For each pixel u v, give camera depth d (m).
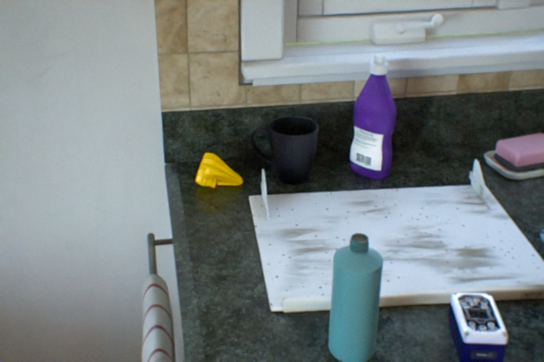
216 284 1.130
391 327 1.052
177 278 1.164
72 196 1.481
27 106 1.384
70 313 1.604
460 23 1.518
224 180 1.368
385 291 1.107
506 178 1.423
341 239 1.224
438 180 1.413
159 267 1.589
